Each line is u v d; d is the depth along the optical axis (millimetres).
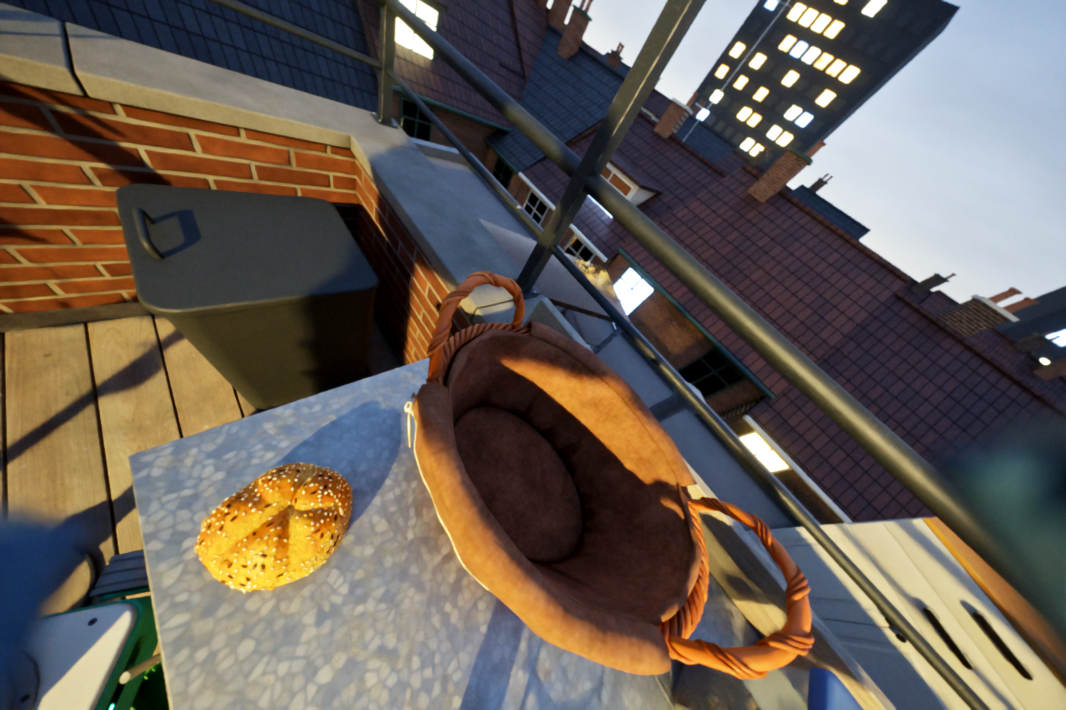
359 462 299
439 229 816
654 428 311
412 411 246
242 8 725
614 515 326
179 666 185
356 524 268
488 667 249
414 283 955
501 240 1634
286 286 649
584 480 371
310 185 989
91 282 853
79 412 795
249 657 199
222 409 939
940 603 1072
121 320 963
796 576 193
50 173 661
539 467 373
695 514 271
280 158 884
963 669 1006
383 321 1343
